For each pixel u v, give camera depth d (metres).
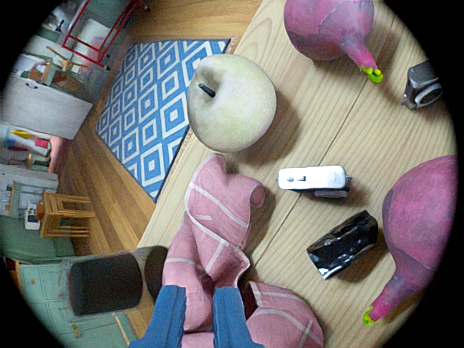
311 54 0.159
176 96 1.652
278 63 0.211
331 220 0.155
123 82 2.455
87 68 4.025
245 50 0.244
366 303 0.129
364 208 0.143
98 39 4.050
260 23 0.237
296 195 0.176
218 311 0.074
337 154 0.161
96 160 2.538
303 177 0.141
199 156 0.259
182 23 1.862
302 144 0.181
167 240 0.268
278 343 0.121
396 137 0.136
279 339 0.123
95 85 3.296
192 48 1.650
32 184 3.410
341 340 0.132
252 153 0.211
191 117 0.176
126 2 2.772
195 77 0.178
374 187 0.141
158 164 1.633
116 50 2.985
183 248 0.194
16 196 3.020
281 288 0.157
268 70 0.217
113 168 2.162
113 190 2.069
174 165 1.512
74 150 3.338
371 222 0.118
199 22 1.682
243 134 0.167
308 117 0.181
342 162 0.158
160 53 1.990
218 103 0.158
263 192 0.185
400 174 0.131
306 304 0.145
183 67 1.673
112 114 2.466
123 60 2.645
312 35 0.138
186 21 1.823
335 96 0.169
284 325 0.132
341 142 0.161
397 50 0.141
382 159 0.140
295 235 0.170
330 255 0.124
